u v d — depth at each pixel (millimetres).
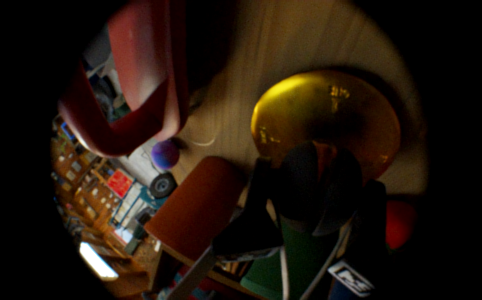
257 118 95
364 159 78
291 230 118
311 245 103
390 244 81
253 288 92
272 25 65
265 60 82
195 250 119
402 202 91
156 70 71
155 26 51
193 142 176
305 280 86
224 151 163
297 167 56
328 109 69
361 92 56
